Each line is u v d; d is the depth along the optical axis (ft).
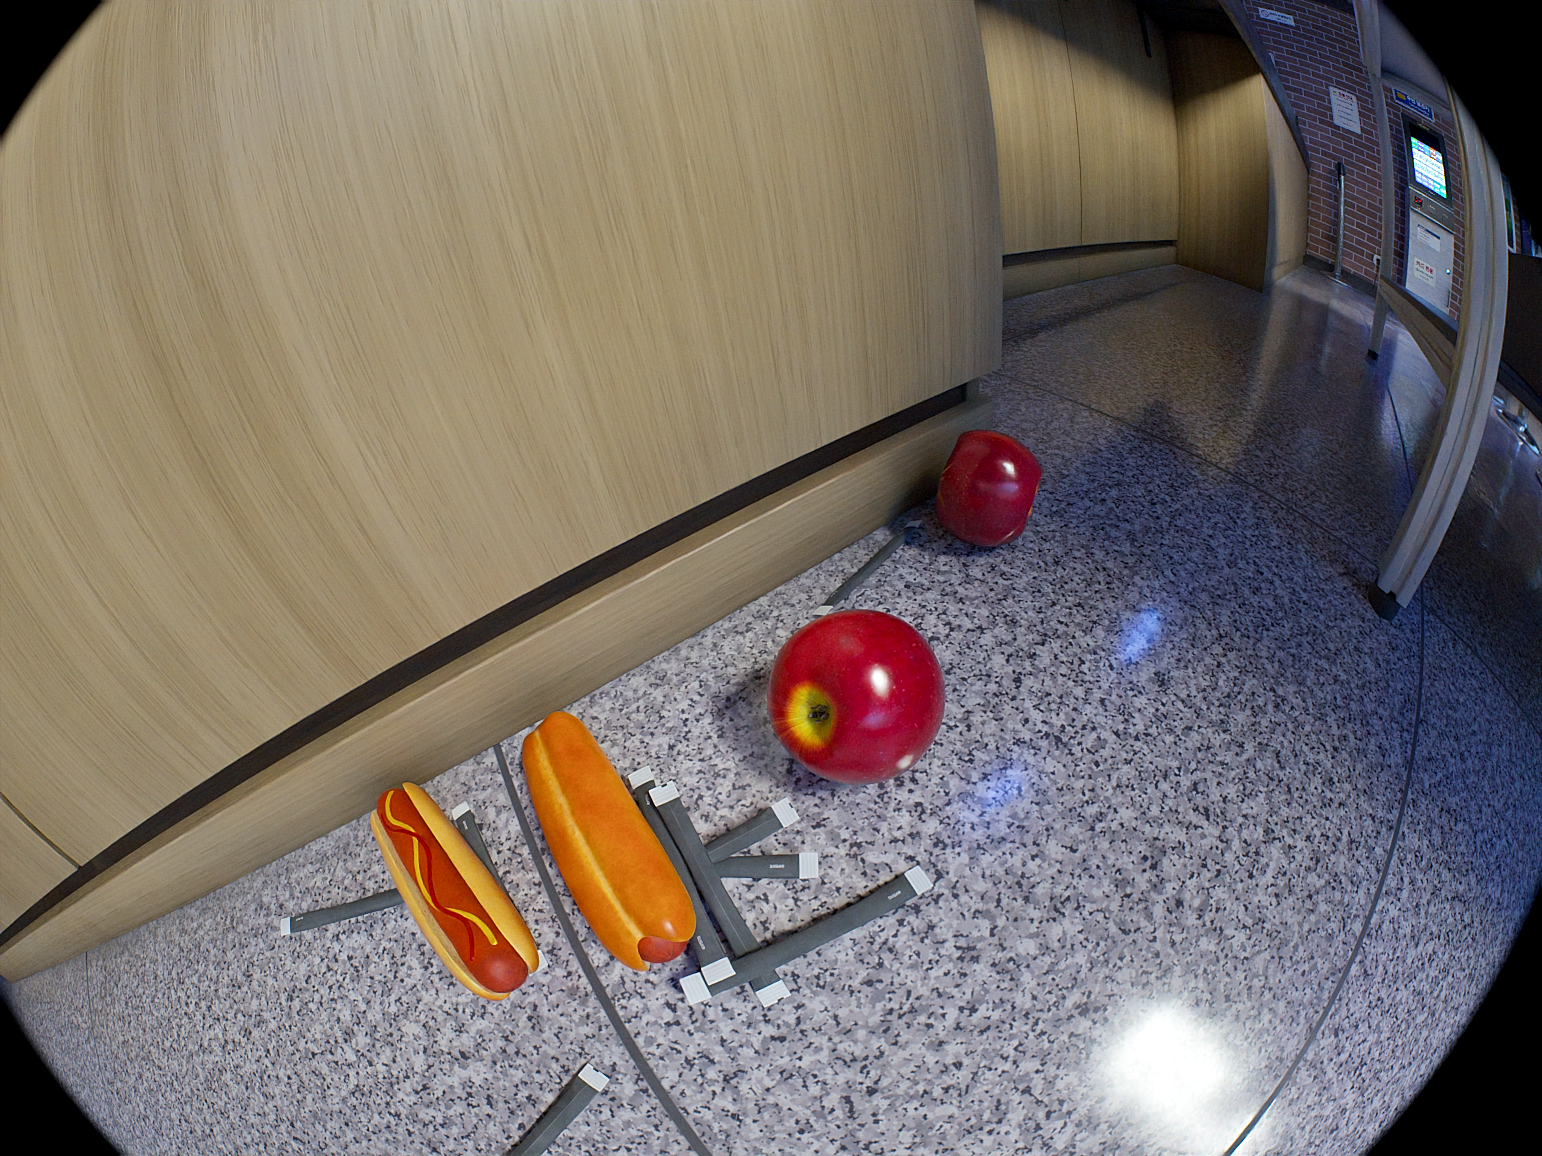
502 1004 0.561
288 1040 0.432
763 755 0.856
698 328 0.751
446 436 0.631
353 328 0.492
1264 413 1.402
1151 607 0.906
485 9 0.337
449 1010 0.546
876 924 0.611
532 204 0.534
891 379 1.011
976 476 0.984
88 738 0.383
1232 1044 0.280
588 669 0.981
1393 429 1.179
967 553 1.132
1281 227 3.073
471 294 0.556
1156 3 1.534
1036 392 1.686
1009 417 1.569
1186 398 1.543
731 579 1.066
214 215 0.301
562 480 0.759
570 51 0.430
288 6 0.178
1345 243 4.659
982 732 0.806
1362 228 3.951
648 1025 0.537
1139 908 0.512
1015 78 1.808
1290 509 1.003
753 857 0.705
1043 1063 0.394
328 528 0.586
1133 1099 0.295
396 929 0.652
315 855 0.762
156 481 0.395
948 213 0.866
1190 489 1.153
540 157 0.503
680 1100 0.446
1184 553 0.991
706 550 0.995
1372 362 1.806
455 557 0.720
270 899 0.669
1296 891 0.400
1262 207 2.512
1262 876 0.453
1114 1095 0.314
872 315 0.905
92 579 0.354
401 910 0.682
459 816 0.816
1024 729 0.790
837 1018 0.517
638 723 0.946
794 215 0.724
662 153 0.576
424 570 0.700
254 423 0.464
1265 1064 0.217
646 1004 0.562
